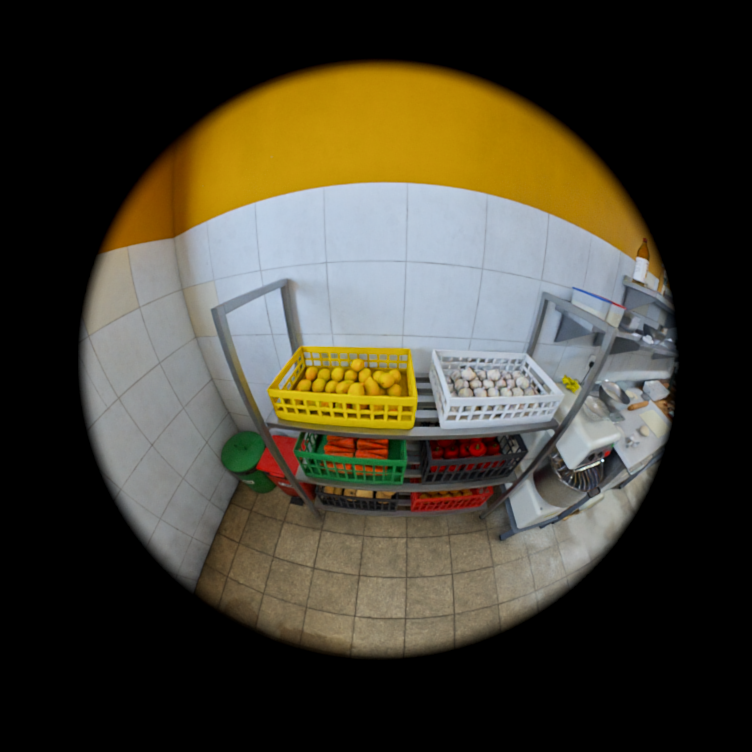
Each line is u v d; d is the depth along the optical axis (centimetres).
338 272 80.6
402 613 58.8
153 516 45.2
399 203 64.8
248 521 105.3
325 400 63.4
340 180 60.8
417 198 63.2
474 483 87.4
